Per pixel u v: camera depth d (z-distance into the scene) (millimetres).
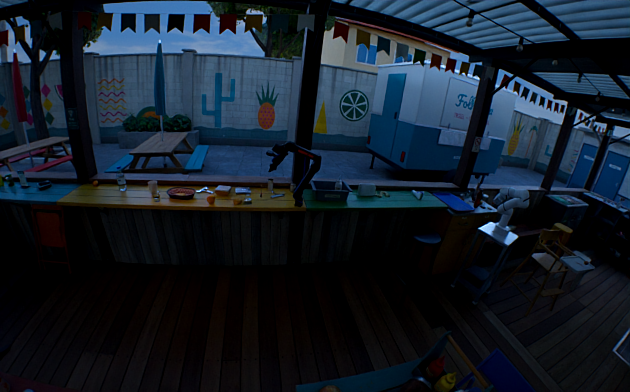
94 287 1718
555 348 1542
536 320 1886
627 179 4883
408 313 2042
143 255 2112
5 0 1021
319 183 2130
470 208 2251
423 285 2409
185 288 1996
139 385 1121
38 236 1590
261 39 9170
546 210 3116
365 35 1739
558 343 1600
